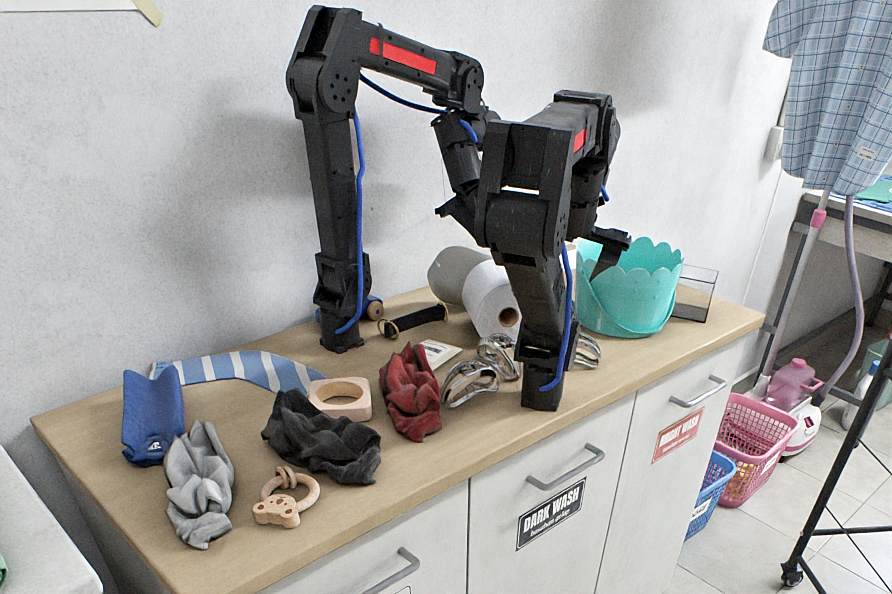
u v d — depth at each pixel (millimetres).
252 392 972
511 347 1023
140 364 996
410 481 830
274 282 1080
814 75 1520
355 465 809
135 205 871
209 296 1015
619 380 1046
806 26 1485
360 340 1084
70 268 857
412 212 1194
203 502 717
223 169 926
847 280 3040
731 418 2507
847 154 1599
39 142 758
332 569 810
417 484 827
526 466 995
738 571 2023
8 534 672
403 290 1279
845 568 2058
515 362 1072
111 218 859
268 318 1109
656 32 1362
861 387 2544
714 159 1766
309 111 854
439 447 887
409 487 822
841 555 2102
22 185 770
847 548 2128
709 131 1682
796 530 2180
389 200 1147
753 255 2230
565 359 915
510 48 1142
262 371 1009
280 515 747
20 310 841
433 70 915
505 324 1080
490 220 649
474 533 992
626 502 1323
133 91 797
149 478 814
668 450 1334
